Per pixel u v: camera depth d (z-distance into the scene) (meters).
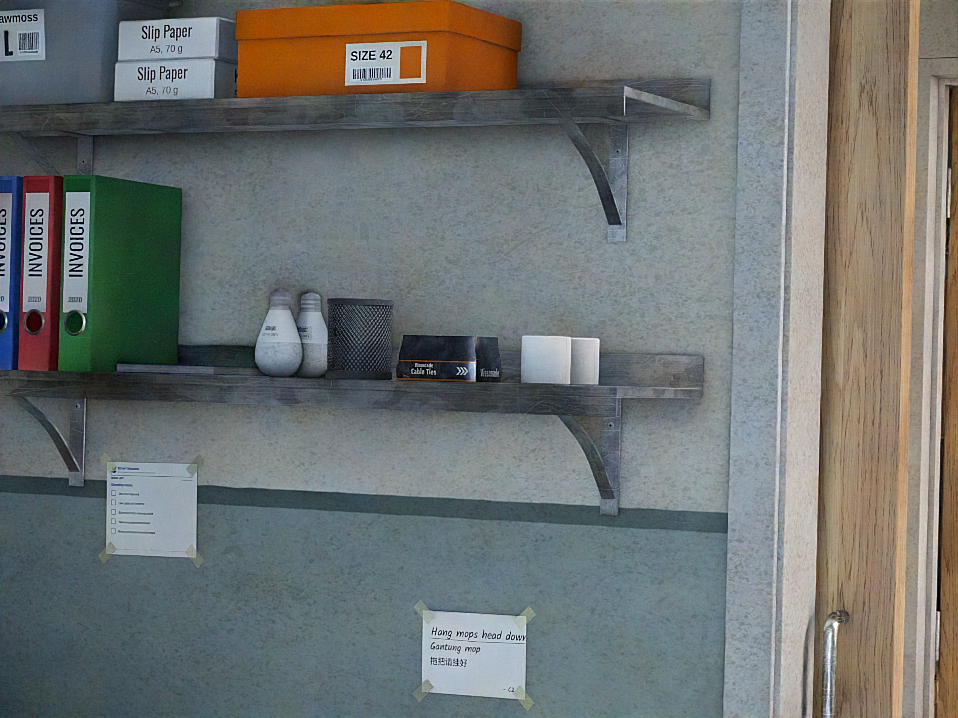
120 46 3.105
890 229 3.050
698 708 3.002
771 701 2.951
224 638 3.312
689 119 3.005
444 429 3.167
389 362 3.198
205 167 3.339
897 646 3.050
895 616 3.040
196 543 3.334
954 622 4.517
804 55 2.985
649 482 3.037
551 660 3.093
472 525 3.146
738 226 2.977
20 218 3.180
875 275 3.058
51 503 3.445
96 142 3.421
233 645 3.305
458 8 2.914
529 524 3.110
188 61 3.056
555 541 3.093
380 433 3.209
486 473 3.139
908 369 3.067
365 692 3.212
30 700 3.455
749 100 2.974
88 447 3.418
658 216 3.038
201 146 3.343
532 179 3.117
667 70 3.036
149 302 3.245
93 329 3.119
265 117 2.989
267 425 3.287
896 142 3.048
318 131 3.260
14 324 3.173
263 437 3.290
